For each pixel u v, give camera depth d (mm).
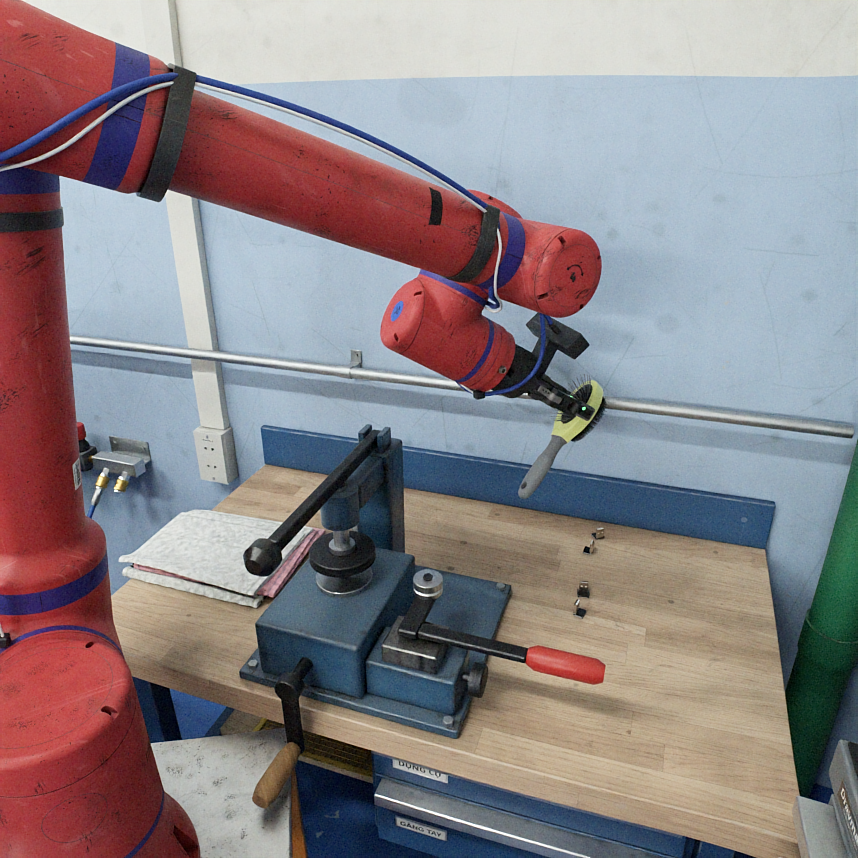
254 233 1312
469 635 851
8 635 703
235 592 1094
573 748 830
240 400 1482
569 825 889
